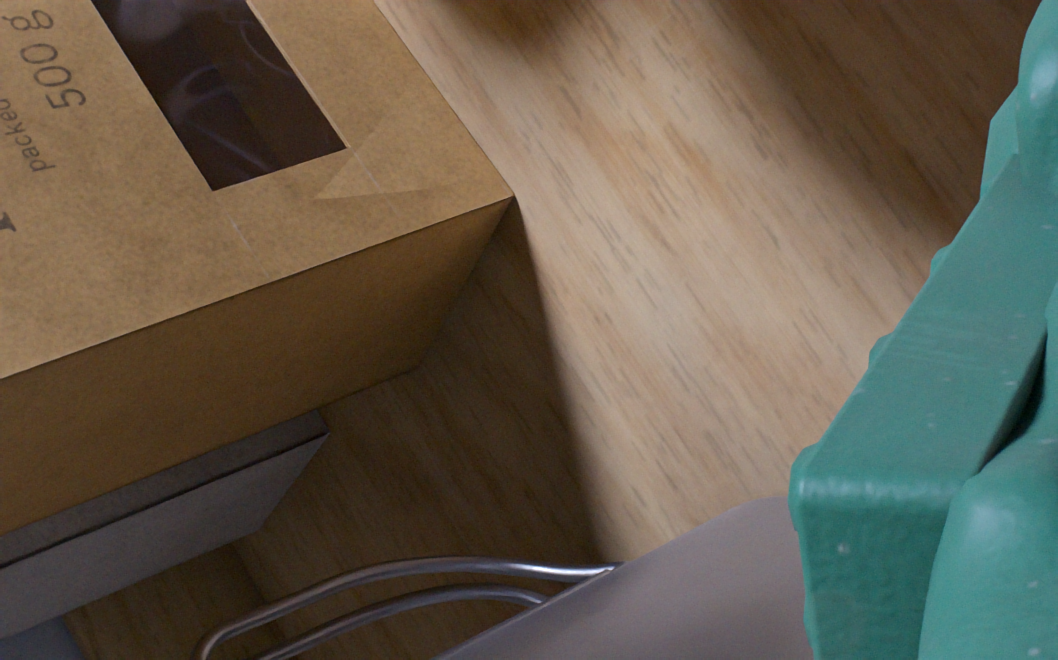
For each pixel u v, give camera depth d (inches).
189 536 21.42
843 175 13.63
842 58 13.30
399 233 16.07
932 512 2.04
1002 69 12.22
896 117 13.07
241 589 23.58
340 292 16.29
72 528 18.95
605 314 16.31
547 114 16.12
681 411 15.89
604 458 16.94
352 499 20.88
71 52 15.99
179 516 20.40
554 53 15.81
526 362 17.45
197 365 15.75
